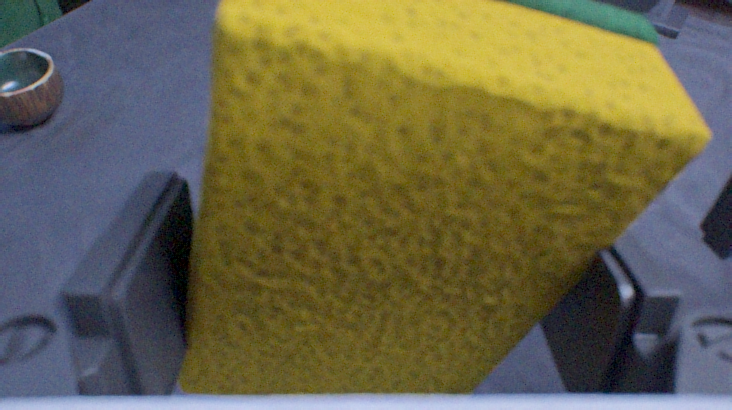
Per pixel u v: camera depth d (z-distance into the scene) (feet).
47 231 1.489
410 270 0.305
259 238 0.284
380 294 0.321
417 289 0.318
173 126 1.773
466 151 0.244
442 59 0.217
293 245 0.288
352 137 0.237
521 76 0.225
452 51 0.223
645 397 0.263
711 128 1.861
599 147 0.243
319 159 0.246
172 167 1.657
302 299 0.324
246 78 0.215
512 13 0.261
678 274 1.471
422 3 0.240
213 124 0.233
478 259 0.299
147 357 0.295
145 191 0.335
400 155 0.245
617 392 0.287
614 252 0.291
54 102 1.702
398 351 0.369
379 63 0.212
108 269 0.270
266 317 0.337
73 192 1.580
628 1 0.441
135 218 0.309
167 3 2.243
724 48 2.178
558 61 0.240
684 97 0.258
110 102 1.837
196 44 2.066
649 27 0.292
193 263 0.304
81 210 1.539
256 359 0.374
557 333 0.354
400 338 0.357
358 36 0.212
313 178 0.254
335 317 0.338
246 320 0.339
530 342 1.328
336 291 0.318
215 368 0.382
